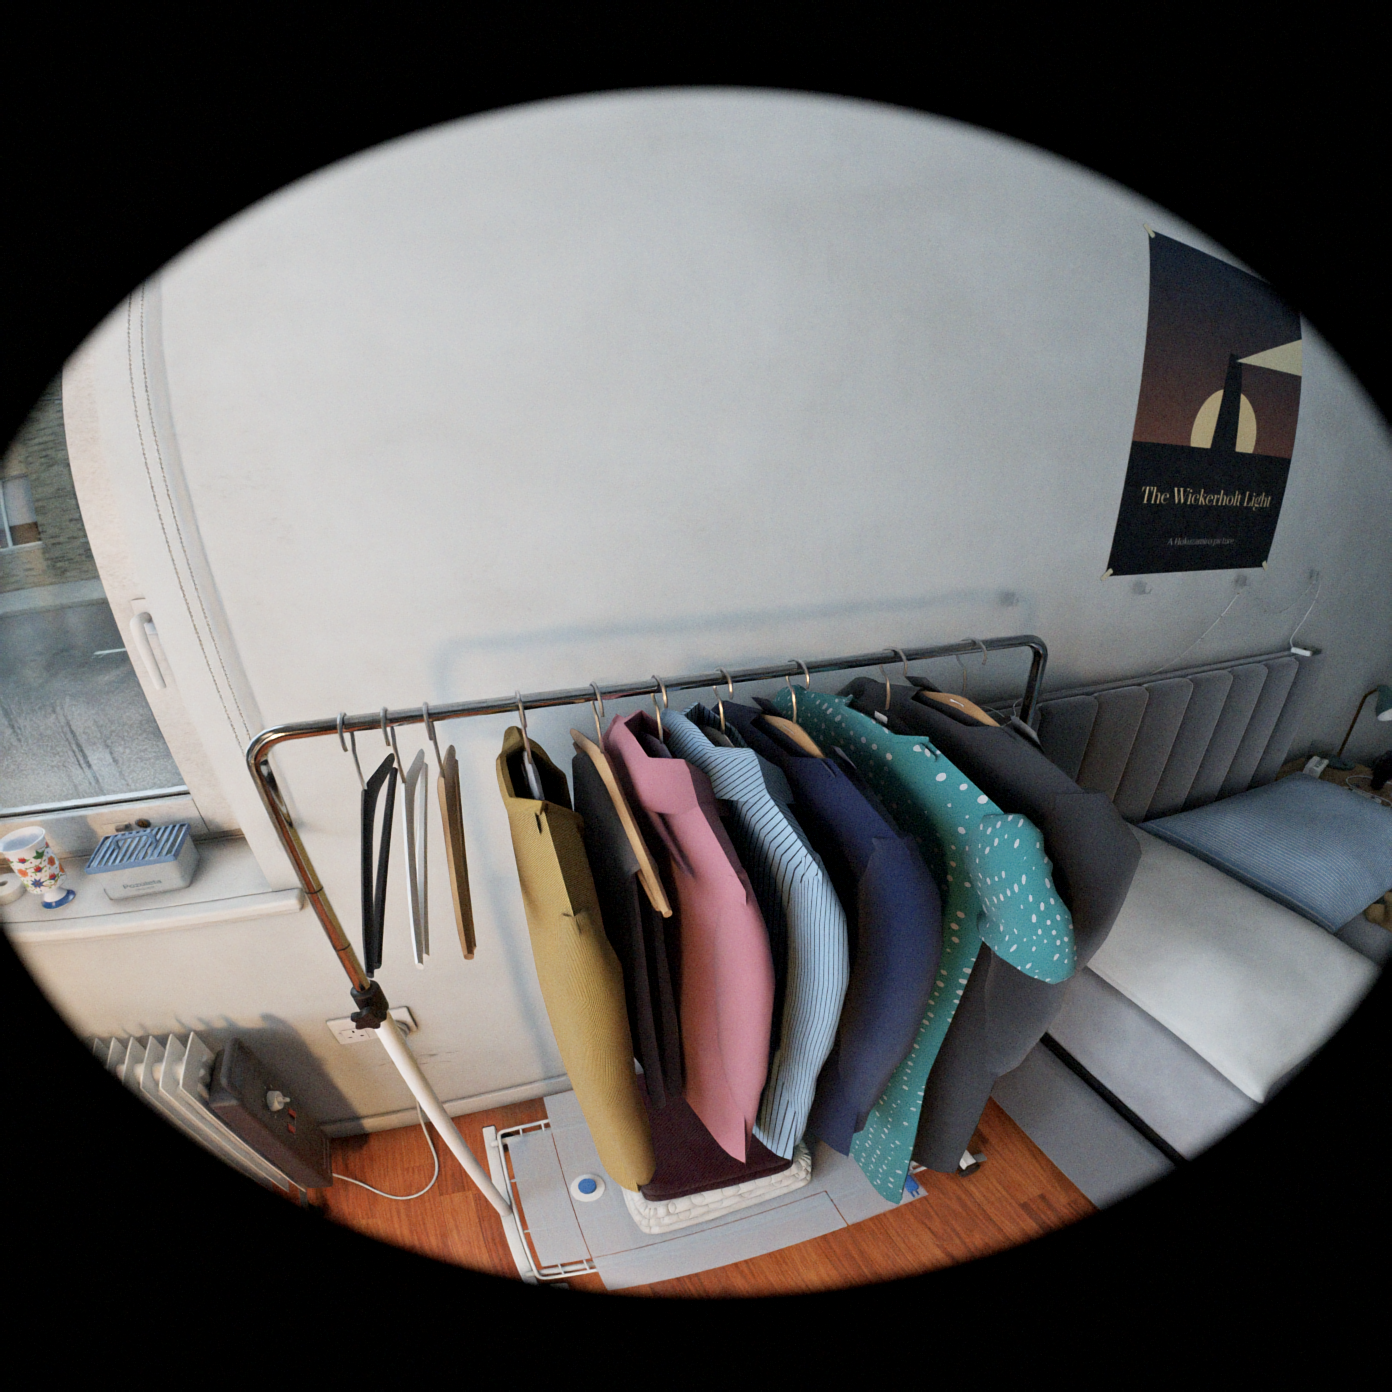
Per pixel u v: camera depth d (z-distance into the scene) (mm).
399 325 681
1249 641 1545
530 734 973
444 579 831
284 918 967
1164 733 1418
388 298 664
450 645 873
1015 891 575
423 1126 1256
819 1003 553
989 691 1273
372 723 550
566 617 911
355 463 734
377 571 798
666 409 829
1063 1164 1099
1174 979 942
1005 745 719
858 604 1071
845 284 826
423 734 915
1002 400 990
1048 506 1117
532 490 819
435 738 592
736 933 518
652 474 862
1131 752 1417
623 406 809
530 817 572
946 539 1073
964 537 1084
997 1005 769
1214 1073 835
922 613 1126
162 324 589
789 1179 1020
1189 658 1474
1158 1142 927
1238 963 920
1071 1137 1081
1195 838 1374
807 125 702
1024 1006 738
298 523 741
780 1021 640
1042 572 1182
